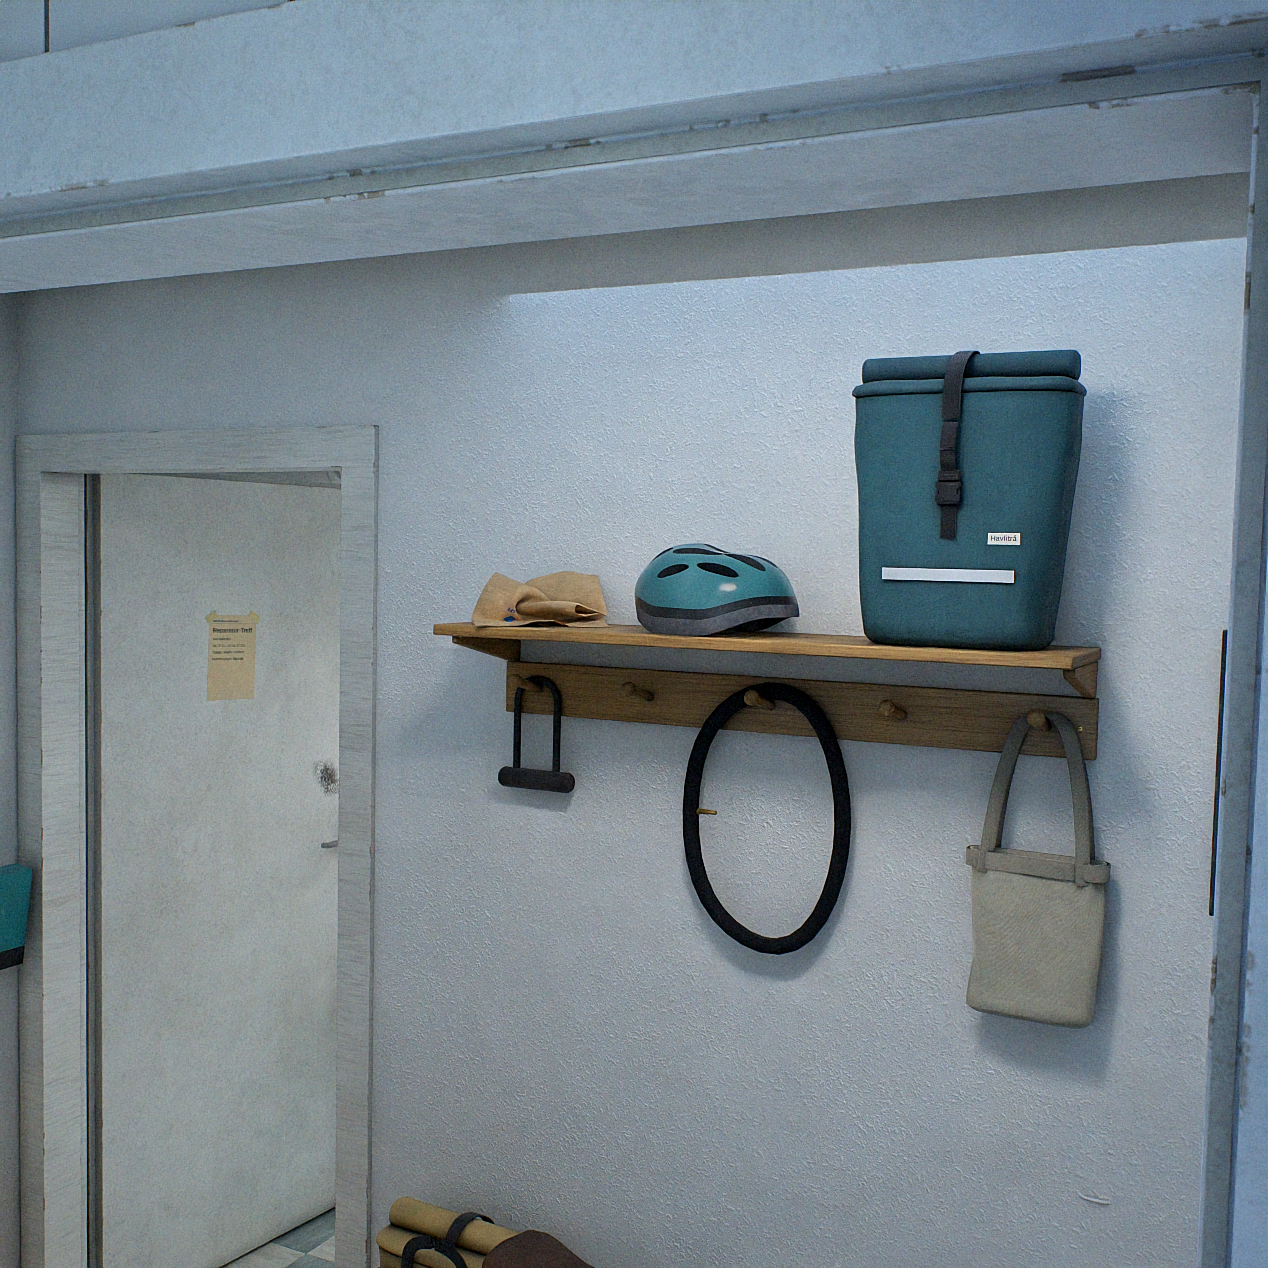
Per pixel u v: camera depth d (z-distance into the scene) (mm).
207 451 2734
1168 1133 1981
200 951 3402
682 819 2311
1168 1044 1975
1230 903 454
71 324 2909
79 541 3069
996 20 450
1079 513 1997
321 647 3688
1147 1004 1986
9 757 3019
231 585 3423
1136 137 493
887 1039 2166
